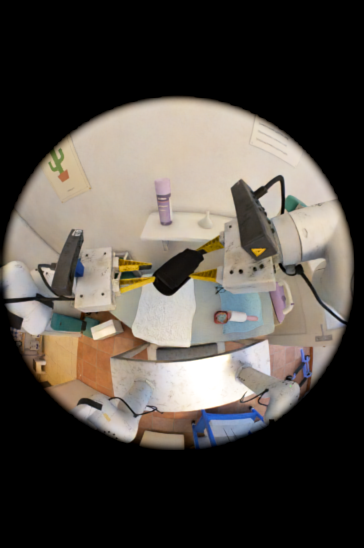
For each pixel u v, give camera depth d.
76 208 0.418
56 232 0.552
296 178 0.189
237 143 0.177
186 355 0.857
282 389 0.107
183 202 0.461
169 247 0.782
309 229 0.059
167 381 0.343
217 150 0.222
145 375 0.354
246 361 0.365
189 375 0.357
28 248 0.419
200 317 0.520
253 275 0.118
